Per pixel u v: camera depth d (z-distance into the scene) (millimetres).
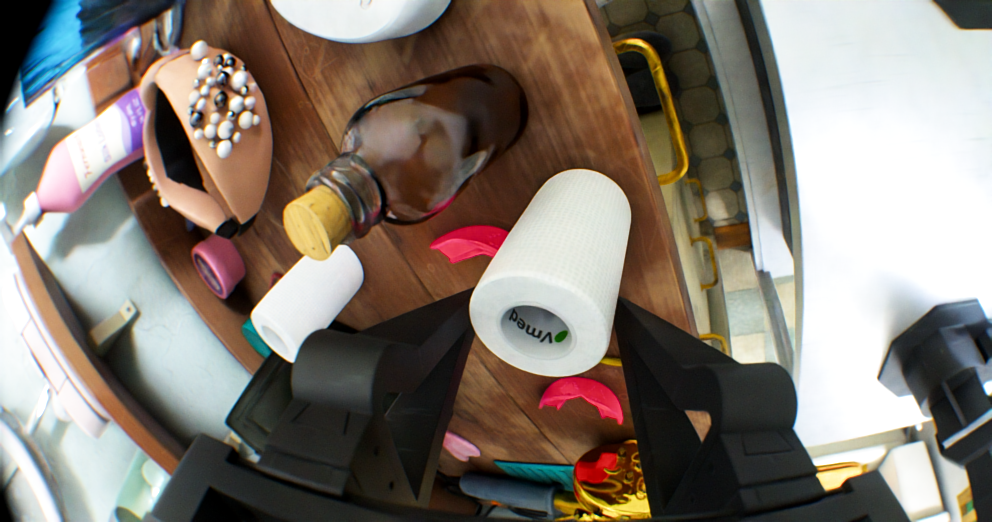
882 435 1202
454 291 211
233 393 259
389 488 61
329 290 182
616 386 246
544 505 367
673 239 185
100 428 65
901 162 245
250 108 118
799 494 53
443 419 96
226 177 121
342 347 57
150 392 157
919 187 254
